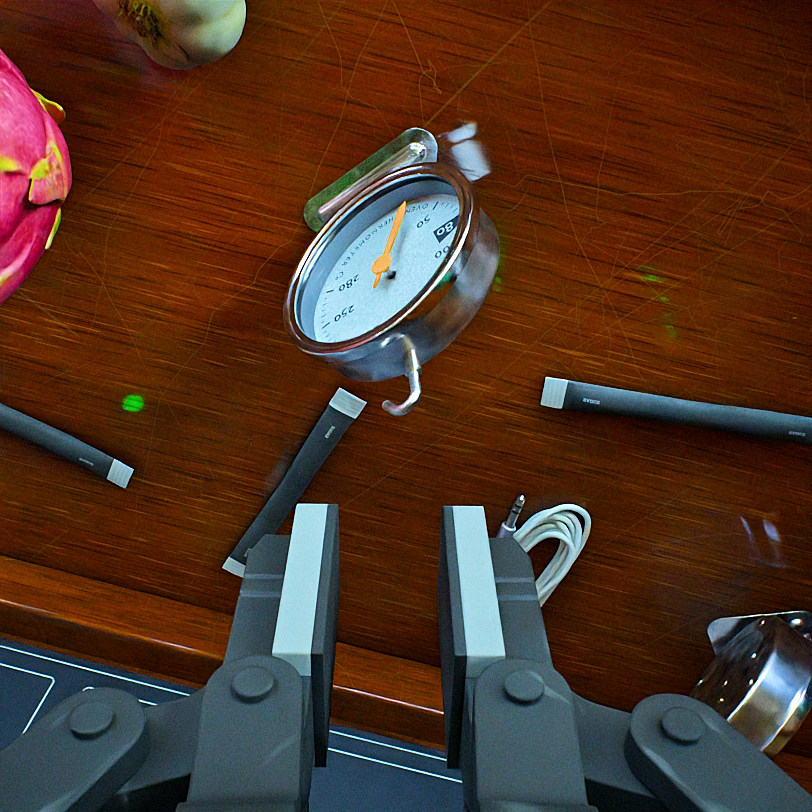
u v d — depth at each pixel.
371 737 0.391
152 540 0.397
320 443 0.350
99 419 0.366
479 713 0.108
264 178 0.305
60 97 0.299
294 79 0.287
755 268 0.301
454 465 0.356
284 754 0.101
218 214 0.314
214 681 0.111
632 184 0.291
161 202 0.314
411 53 0.279
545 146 0.288
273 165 0.302
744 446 0.336
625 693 0.410
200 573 0.403
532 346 0.326
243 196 0.309
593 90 0.278
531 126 0.286
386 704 0.392
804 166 0.282
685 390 0.327
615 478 0.350
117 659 0.398
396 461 0.359
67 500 0.391
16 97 0.244
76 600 0.399
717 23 0.264
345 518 0.377
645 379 0.327
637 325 0.316
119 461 0.376
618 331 0.318
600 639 0.395
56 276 0.334
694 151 0.283
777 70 0.268
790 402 0.324
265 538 0.145
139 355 0.348
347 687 0.392
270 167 0.303
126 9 0.252
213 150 0.302
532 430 0.344
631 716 0.108
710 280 0.305
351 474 0.365
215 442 0.365
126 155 0.307
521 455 0.350
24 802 0.095
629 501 0.355
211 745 0.102
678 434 0.337
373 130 0.292
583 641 0.396
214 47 0.254
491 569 0.133
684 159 0.285
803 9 0.259
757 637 0.354
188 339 0.341
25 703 0.367
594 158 0.288
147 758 0.106
